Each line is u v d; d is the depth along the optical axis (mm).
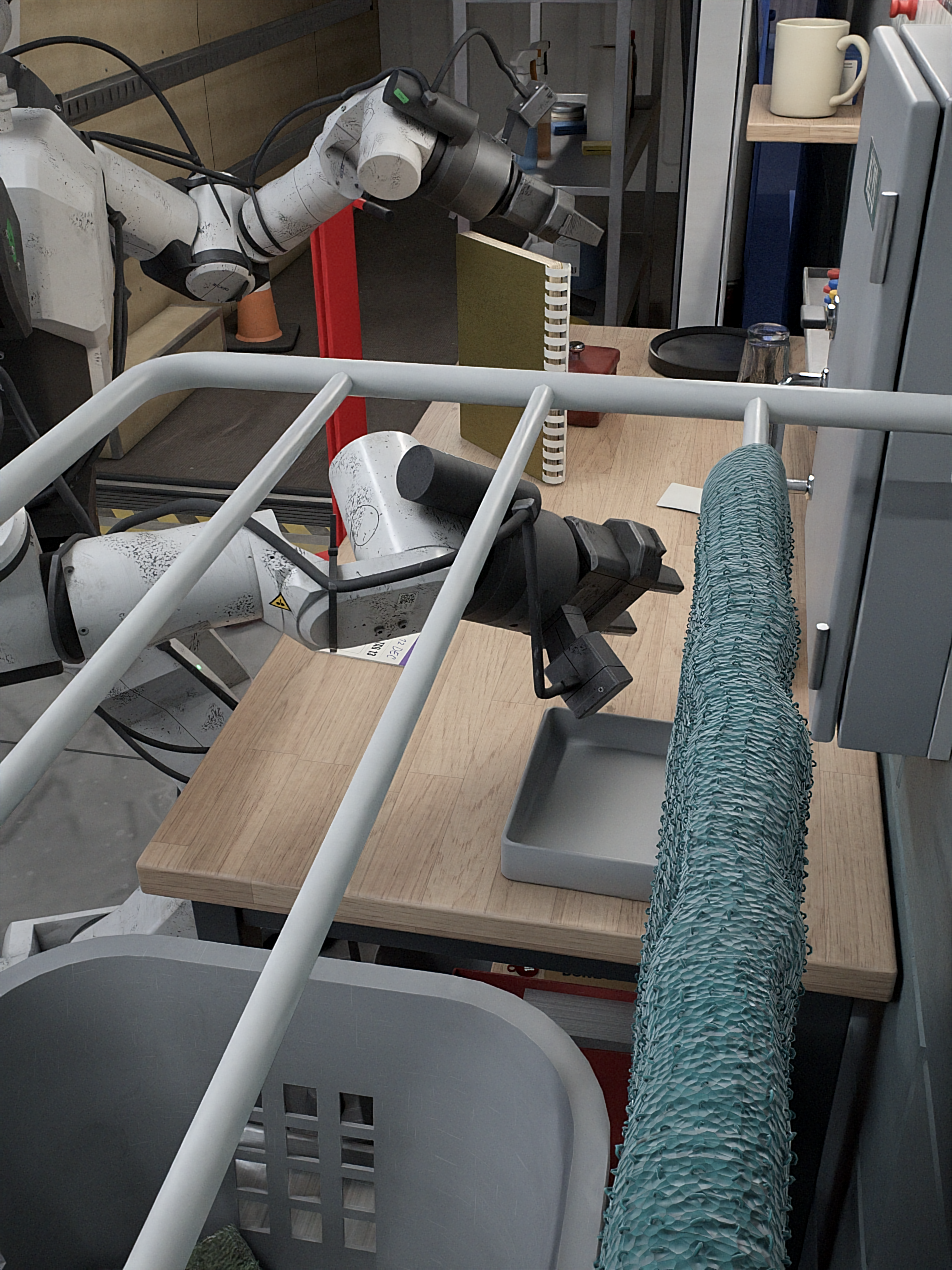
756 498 421
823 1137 897
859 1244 858
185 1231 210
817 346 1192
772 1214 204
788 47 1396
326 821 913
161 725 1315
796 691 1044
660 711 1023
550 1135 649
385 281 5097
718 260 1847
